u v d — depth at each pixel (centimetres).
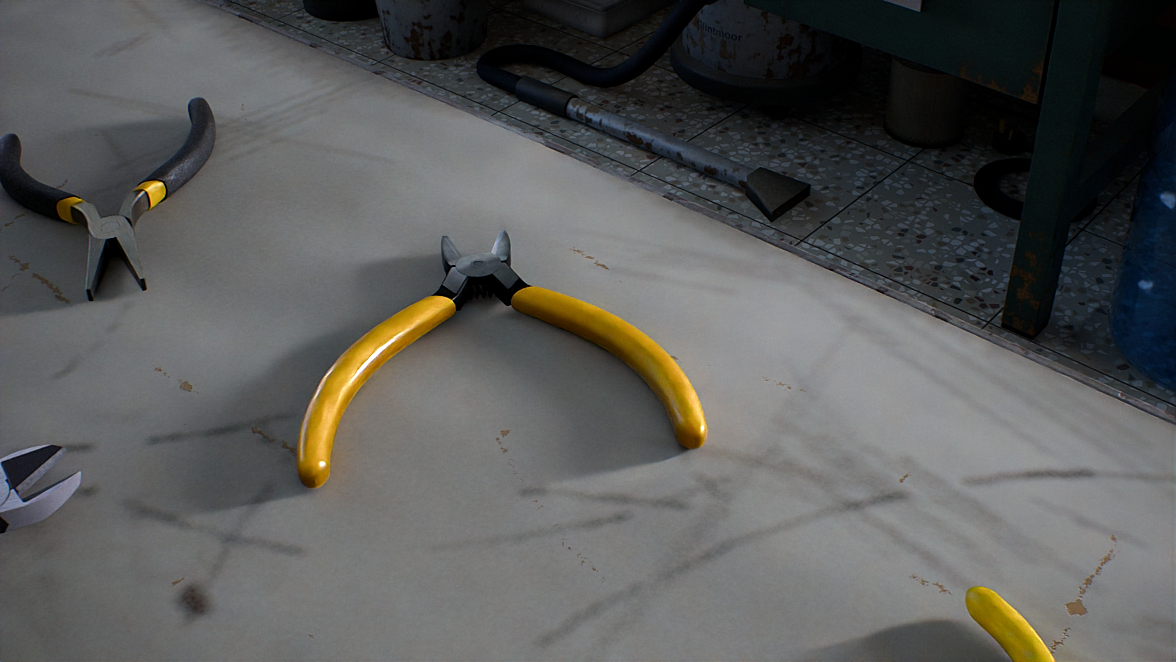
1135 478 35.9
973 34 161.3
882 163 213.0
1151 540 34.0
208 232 45.9
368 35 252.3
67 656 31.2
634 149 216.7
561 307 40.9
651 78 236.6
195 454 37.0
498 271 42.5
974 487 35.7
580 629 32.0
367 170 49.1
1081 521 34.6
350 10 255.8
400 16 238.0
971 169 211.6
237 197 47.7
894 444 37.1
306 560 33.8
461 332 41.3
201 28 59.4
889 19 168.3
